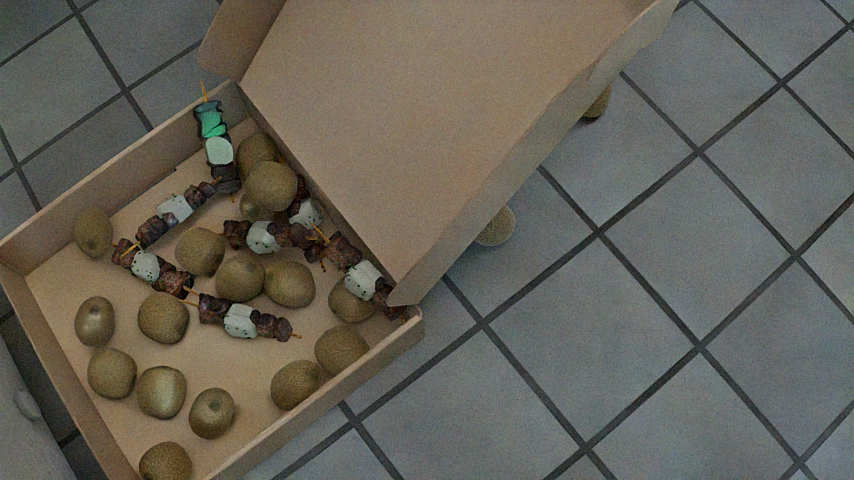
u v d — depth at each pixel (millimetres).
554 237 745
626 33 437
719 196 766
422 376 691
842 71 831
